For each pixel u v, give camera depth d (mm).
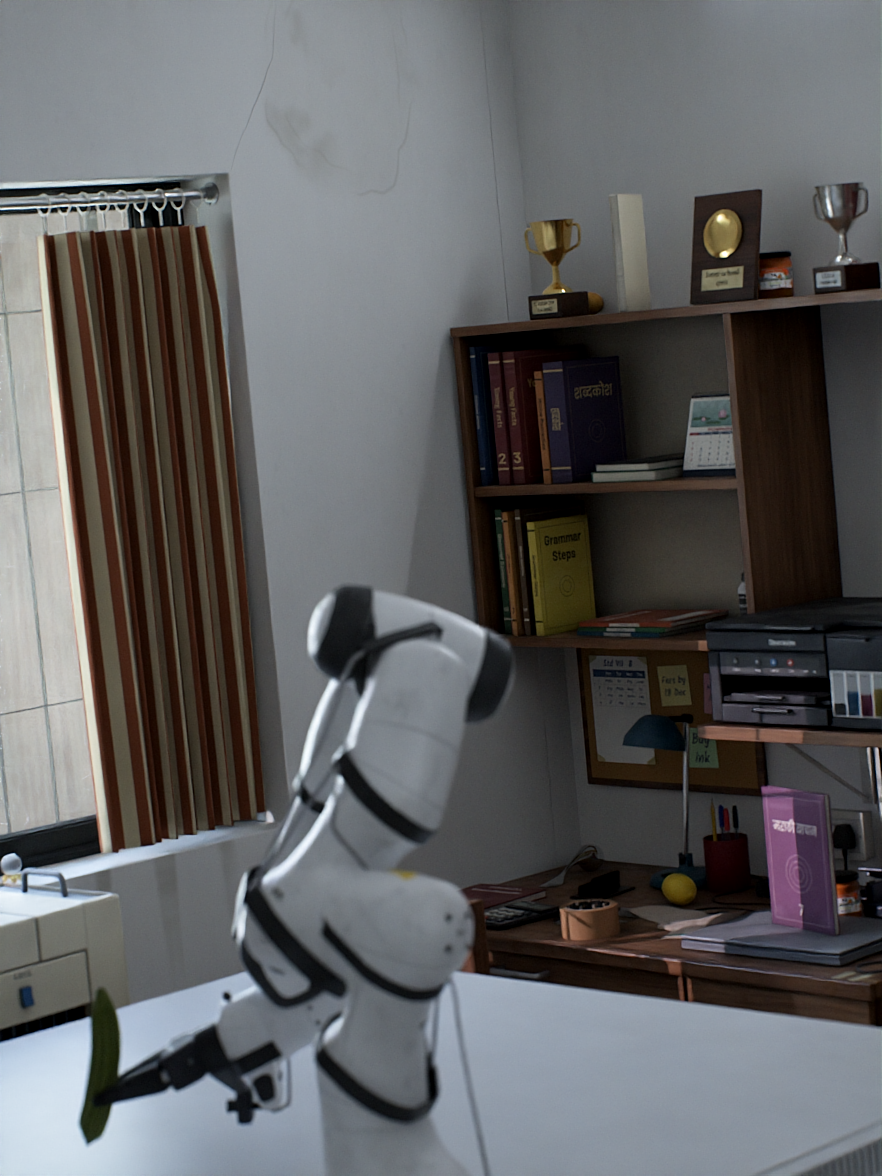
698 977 4649
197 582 5019
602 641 5186
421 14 5334
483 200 5445
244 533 5121
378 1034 2802
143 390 4930
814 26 4957
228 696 5077
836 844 5093
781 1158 3075
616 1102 3355
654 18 5218
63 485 4857
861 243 4945
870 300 4640
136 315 4918
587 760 5570
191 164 4969
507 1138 3248
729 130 5125
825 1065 3430
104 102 4842
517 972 4930
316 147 5161
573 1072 3506
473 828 5434
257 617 5125
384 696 2889
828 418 5043
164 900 4936
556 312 5260
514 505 5451
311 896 2829
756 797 5285
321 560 5175
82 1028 3976
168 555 4948
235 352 5074
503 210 5481
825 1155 3081
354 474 5227
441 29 5368
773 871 4748
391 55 5283
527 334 5472
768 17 5027
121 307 4883
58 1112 3539
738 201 4971
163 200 4987
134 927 4893
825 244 5002
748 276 4944
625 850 5547
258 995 3215
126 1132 3419
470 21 5420
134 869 4892
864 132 4909
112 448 4879
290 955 2827
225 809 5049
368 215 5247
